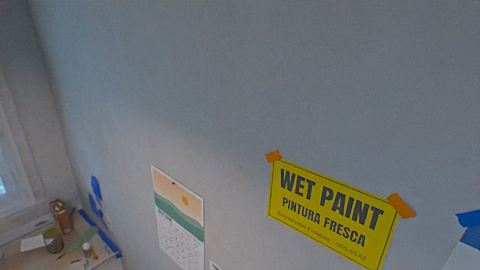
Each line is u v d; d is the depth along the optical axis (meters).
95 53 1.074
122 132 1.139
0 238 1.658
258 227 0.748
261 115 0.617
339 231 0.574
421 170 0.435
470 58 0.356
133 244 1.502
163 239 1.198
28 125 1.592
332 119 0.508
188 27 0.684
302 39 0.498
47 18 1.295
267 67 0.566
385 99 0.438
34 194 1.730
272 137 0.616
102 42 1.007
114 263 1.720
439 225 0.443
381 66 0.427
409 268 0.500
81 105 1.359
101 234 1.801
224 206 0.822
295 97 0.545
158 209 1.134
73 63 1.256
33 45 1.488
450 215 0.428
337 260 0.603
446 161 0.409
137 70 0.907
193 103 0.766
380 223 0.507
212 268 0.989
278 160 0.624
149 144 1.014
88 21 1.029
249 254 0.815
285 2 0.497
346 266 0.592
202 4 0.630
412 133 0.427
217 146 0.755
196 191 0.900
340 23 0.447
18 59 1.458
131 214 1.375
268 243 0.741
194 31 0.674
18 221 1.706
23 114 1.556
